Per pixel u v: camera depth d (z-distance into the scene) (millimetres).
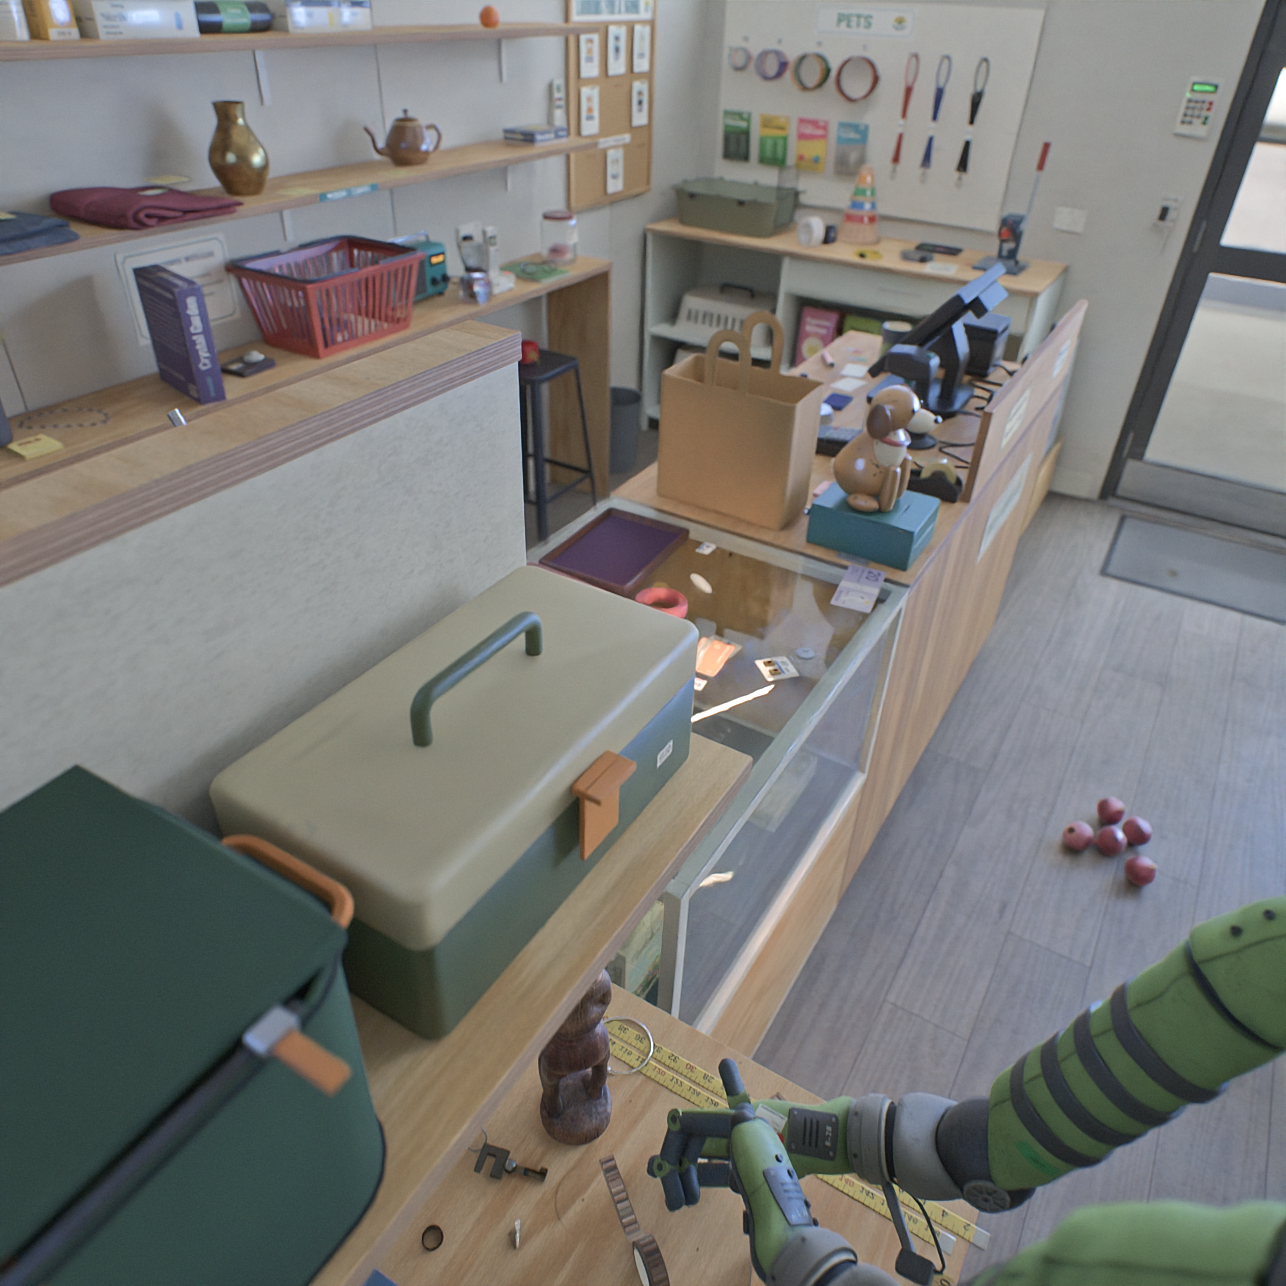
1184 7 3144
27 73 1925
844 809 1791
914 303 3577
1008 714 2832
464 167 2696
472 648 586
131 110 2119
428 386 621
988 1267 471
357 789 533
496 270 3003
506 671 626
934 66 3575
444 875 487
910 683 1982
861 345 2701
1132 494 3987
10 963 369
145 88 2129
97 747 500
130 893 398
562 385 3752
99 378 2251
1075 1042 648
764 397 1659
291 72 2420
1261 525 3790
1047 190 3594
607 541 1710
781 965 1752
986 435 1819
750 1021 1668
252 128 2378
